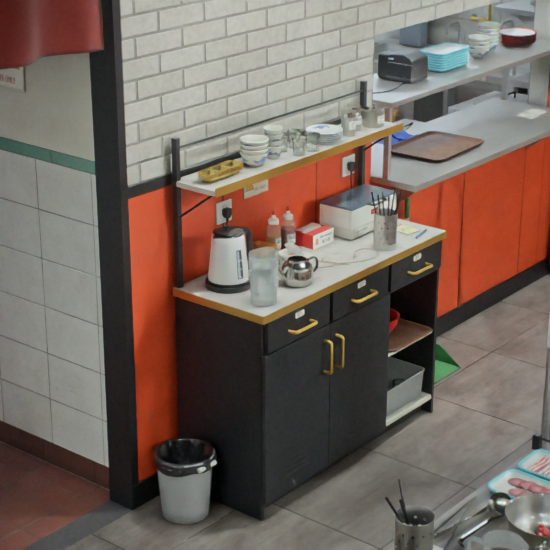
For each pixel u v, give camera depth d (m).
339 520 5.379
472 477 5.697
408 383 6.061
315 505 5.483
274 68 5.518
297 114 5.707
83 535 5.276
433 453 5.884
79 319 5.413
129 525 5.342
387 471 5.738
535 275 7.730
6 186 5.468
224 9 5.207
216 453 5.428
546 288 7.649
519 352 6.853
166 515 5.367
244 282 5.278
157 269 5.240
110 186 5.011
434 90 6.294
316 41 5.693
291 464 5.413
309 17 5.625
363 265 5.544
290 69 5.600
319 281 5.379
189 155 5.236
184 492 5.285
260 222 5.671
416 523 3.519
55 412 5.673
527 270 7.639
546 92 7.376
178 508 5.318
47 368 5.626
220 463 5.429
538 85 7.395
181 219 5.221
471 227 7.052
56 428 5.698
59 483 5.639
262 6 5.375
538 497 3.674
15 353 5.733
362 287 5.526
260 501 5.345
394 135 6.796
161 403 5.438
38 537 5.266
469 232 7.047
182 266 5.287
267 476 5.303
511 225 7.384
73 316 5.433
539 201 7.573
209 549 5.186
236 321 5.158
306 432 5.445
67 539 5.250
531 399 6.369
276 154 5.411
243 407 5.261
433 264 5.921
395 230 5.686
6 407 5.876
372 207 5.868
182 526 5.335
